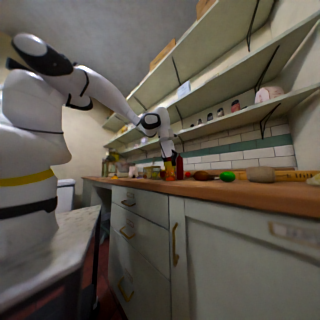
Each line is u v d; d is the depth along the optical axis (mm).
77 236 252
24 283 145
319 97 331
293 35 338
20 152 198
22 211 215
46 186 257
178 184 295
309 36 347
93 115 1596
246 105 569
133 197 439
